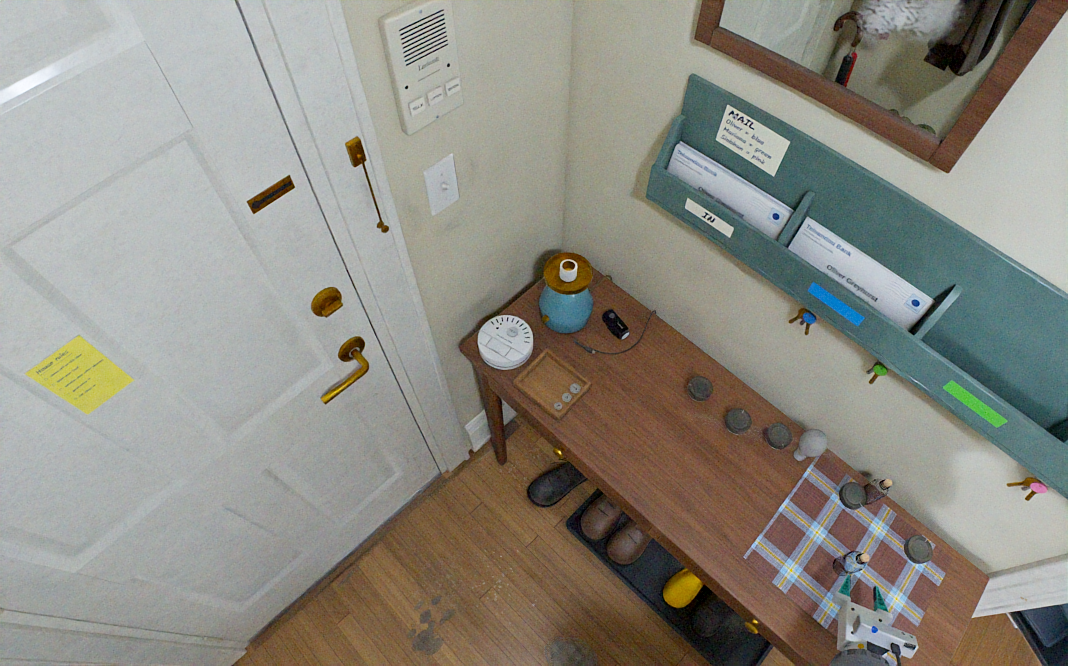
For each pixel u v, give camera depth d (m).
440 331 1.364
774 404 1.274
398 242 1.011
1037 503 0.852
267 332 0.936
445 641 1.668
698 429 1.204
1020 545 0.932
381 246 0.995
